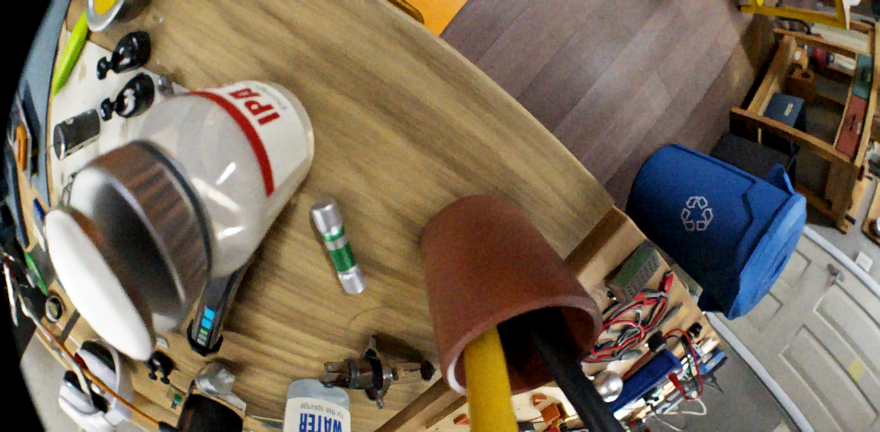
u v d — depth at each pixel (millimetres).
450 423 260
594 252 200
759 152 1041
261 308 140
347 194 125
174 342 126
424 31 99
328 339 167
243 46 75
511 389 110
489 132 130
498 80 855
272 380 175
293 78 91
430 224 139
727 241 755
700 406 1114
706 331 436
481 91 119
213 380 130
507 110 127
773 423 707
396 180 129
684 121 1149
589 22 814
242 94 58
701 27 901
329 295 150
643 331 281
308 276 140
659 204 1078
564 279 92
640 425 625
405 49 101
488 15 734
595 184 164
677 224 985
